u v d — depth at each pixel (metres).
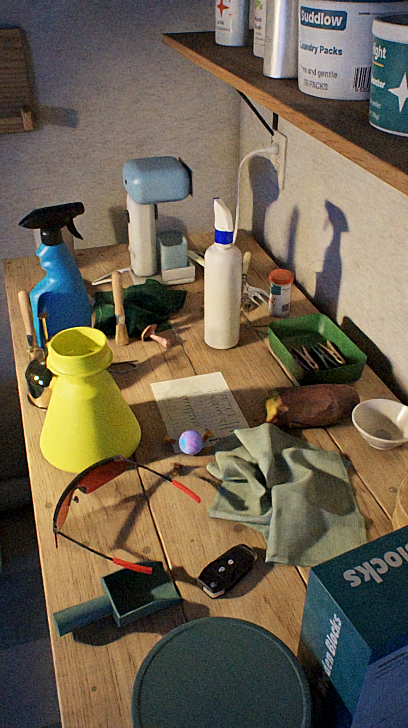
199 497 0.832
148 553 0.802
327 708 0.586
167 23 1.414
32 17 1.328
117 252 1.517
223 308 1.127
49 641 1.662
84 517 0.849
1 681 1.574
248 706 0.538
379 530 0.833
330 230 1.232
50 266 1.070
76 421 0.879
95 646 0.699
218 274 1.090
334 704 0.570
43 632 1.683
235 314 1.145
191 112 1.538
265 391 1.076
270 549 0.792
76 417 0.877
